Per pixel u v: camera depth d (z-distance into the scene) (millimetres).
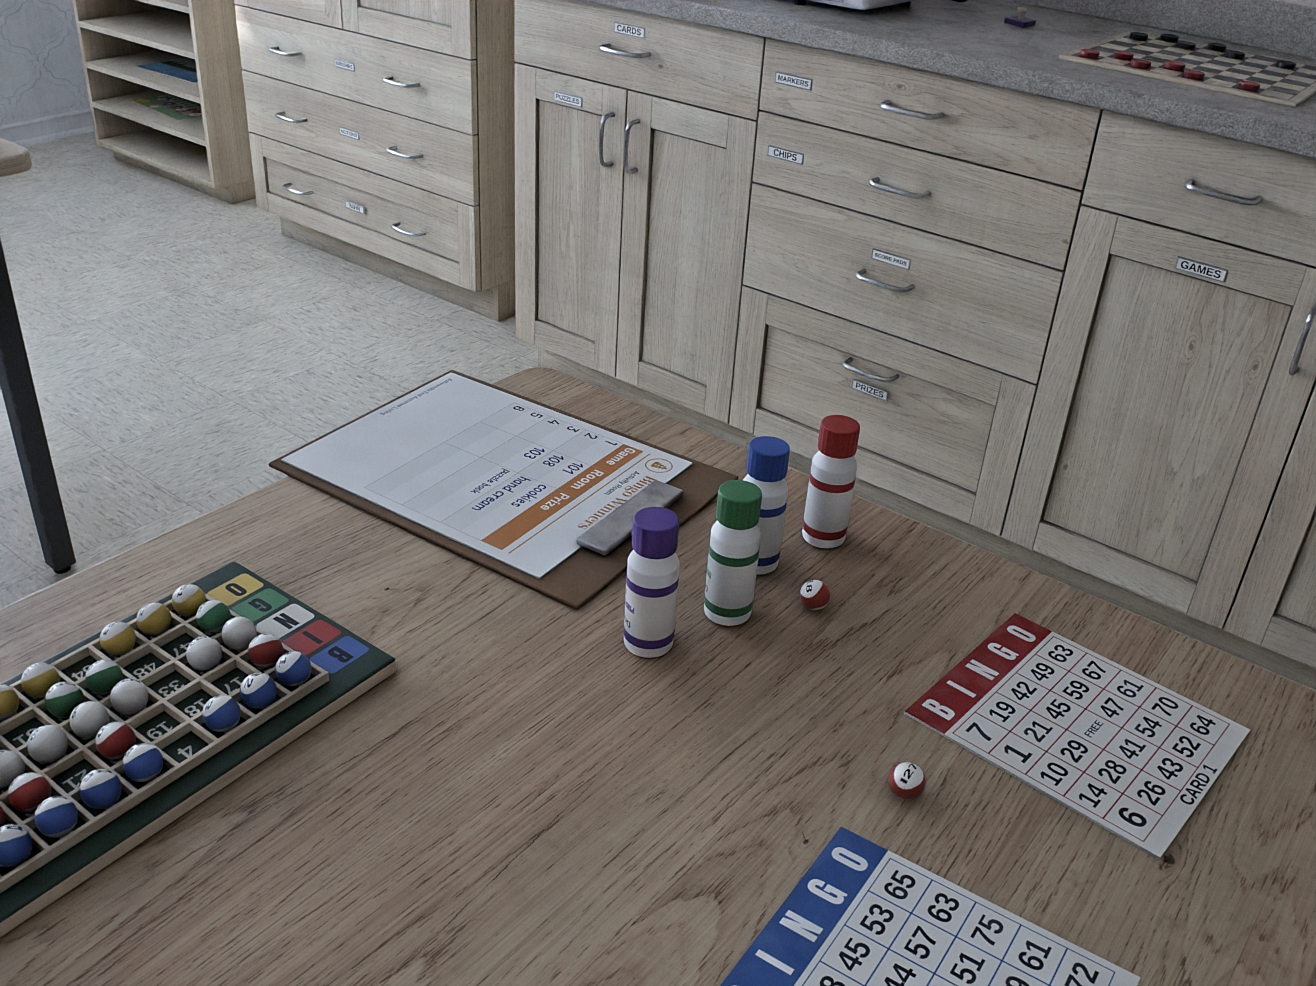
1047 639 845
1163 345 1824
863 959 609
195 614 794
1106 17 2204
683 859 662
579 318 2600
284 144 3211
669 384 2500
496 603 850
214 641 750
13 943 588
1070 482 2015
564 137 2425
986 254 1943
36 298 3043
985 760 741
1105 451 1953
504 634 821
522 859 656
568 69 2340
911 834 686
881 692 791
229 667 753
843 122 2012
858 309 2139
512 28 2721
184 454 2423
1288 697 806
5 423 2492
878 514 979
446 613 838
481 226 2882
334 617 827
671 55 2176
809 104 2039
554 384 1145
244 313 3024
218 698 702
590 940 613
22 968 576
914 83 1905
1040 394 1980
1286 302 1680
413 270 3192
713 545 815
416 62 2770
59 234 3436
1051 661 824
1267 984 607
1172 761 745
